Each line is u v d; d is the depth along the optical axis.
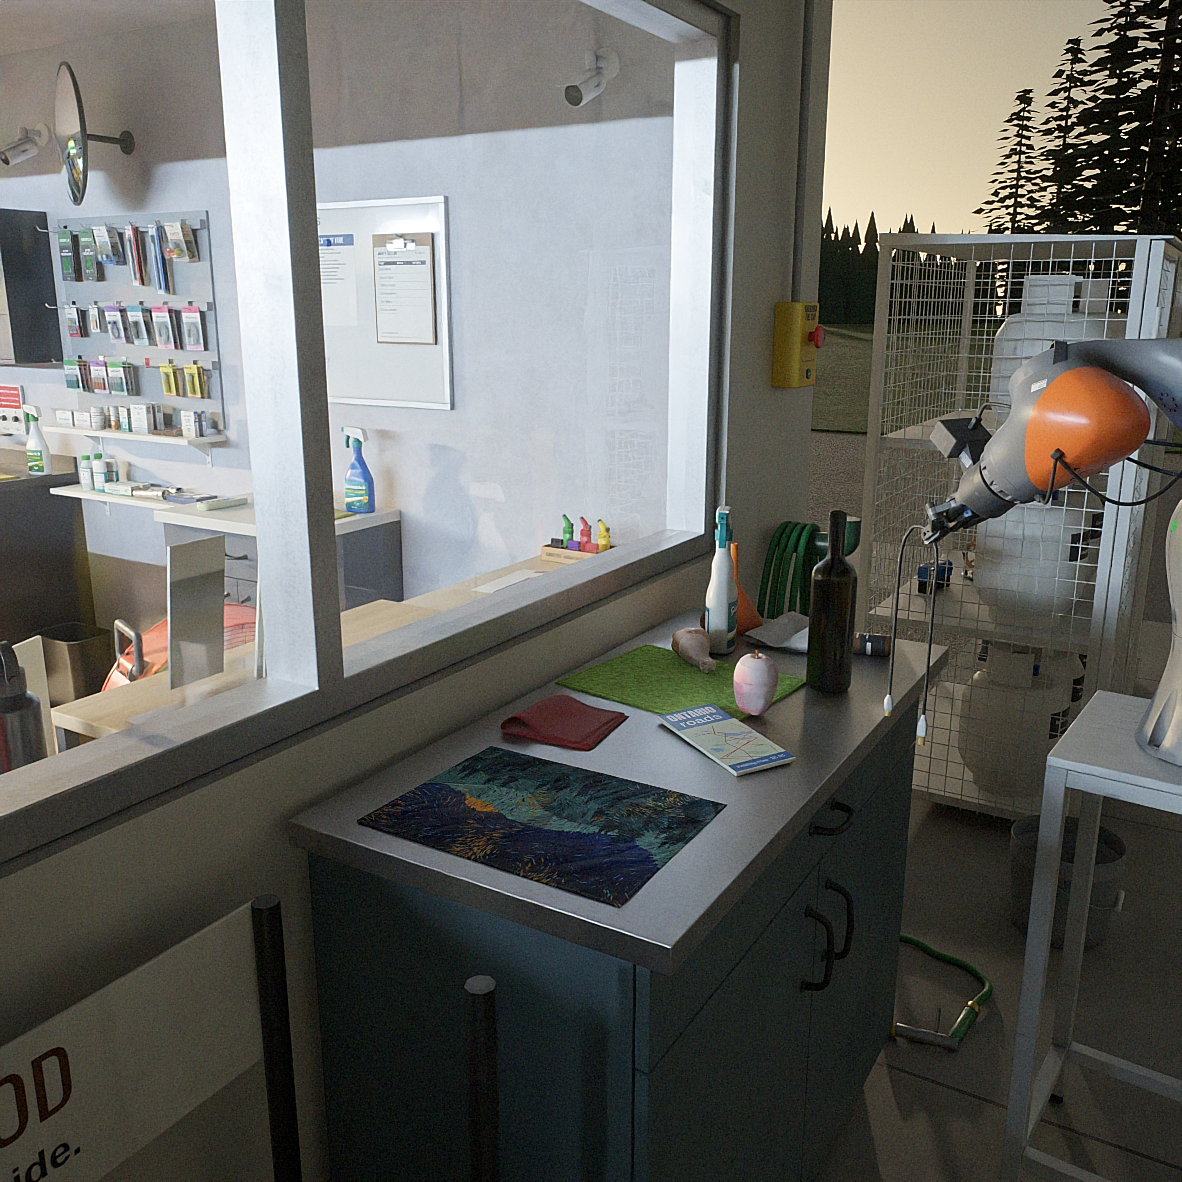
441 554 3.463
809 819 1.436
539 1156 1.295
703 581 2.429
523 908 1.182
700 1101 1.332
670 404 2.436
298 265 1.329
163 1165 1.296
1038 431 1.275
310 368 1.367
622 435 3.033
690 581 2.369
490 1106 1.091
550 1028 1.241
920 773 3.472
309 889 1.453
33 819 1.119
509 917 1.196
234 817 1.322
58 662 4.160
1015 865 2.745
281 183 1.300
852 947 1.879
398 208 3.247
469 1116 1.101
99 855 1.163
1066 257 3.728
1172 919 2.831
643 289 2.905
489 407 3.245
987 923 2.810
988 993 2.489
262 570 1.462
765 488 2.677
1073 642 3.034
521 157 3.010
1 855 1.094
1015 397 1.319
